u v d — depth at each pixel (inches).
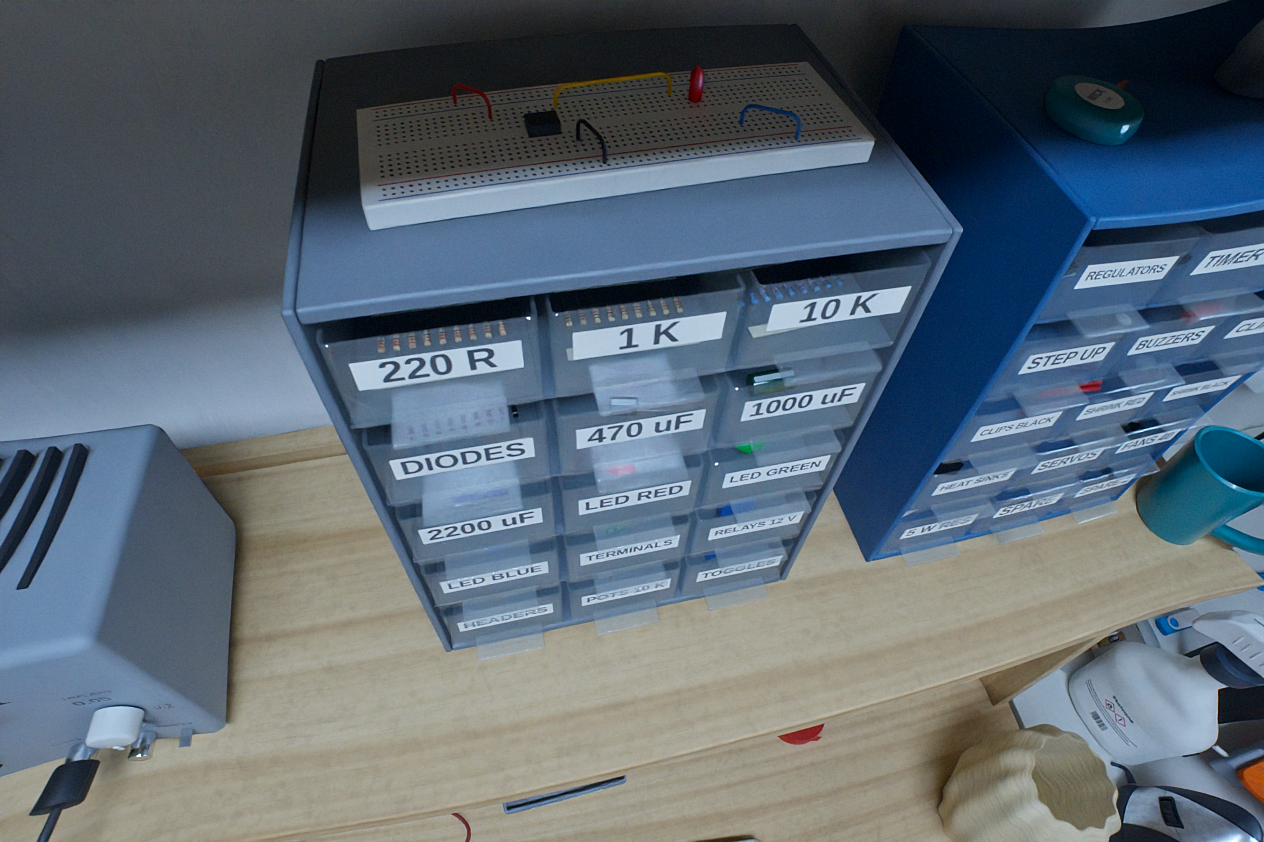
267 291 15.86
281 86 12.33
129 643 10.69
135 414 17.69
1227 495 15.88
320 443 19.45
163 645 11.75
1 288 13.98
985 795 22.11
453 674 15.15
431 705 14.74
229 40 11.40
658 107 9.20
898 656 15.85
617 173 8.33
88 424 17.50
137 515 11.51
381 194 7.83
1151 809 24.49
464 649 15.49
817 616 16.34
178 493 13.17
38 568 10.42
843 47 14.42
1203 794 24.18
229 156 13.09
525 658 15.44
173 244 14.22
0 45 10.99
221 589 14.55
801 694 15.26
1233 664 22.13
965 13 14.25
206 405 18.15
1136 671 25.21
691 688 15.23
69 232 13.33
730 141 8.80
